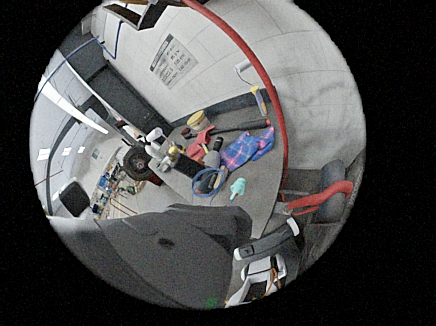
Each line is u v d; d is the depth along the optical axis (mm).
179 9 166
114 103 901
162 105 1064
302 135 429
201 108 814
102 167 8938
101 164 8881
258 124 348
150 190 2419
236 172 318
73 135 4081
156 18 77
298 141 485
